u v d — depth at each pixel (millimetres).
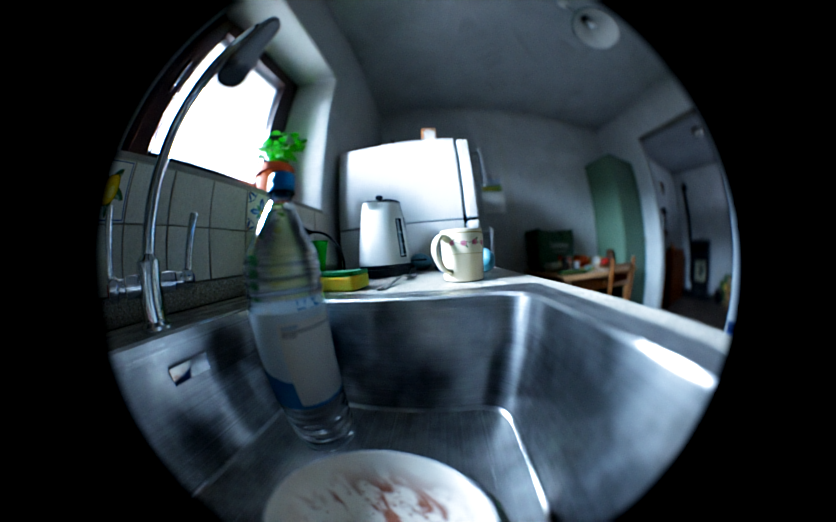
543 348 155
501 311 219
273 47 262
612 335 70
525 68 813
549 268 1181
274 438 134
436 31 588
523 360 189
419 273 554
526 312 194
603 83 539
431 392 229
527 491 68
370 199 747
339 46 537
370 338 238
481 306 224
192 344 94
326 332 170
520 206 1528
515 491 73
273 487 59
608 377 64
